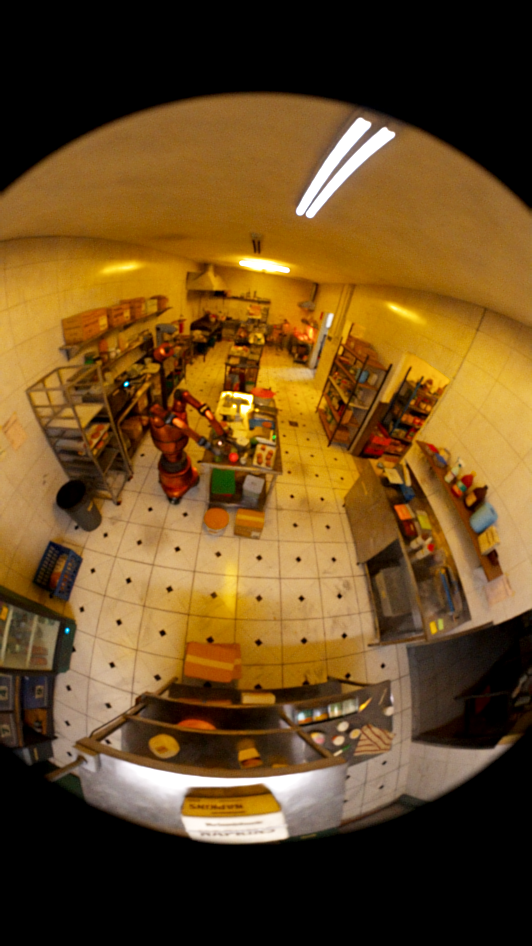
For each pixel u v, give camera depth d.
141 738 0.334
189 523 2.397
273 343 8.152
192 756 0.323
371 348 3.180
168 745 0.323
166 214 0.926
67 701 0.693
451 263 0.664
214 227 1.397
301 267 3.418
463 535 1.374
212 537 2.329
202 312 6.670
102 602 1.560
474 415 1.353
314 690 1.163
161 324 3.284
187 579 1.950
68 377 1.699
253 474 2.752
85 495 1.771
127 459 2.516
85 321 1.415
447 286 1.108
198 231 1.529
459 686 1.020
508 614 0.654
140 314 2.427
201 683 1.268
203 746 0.375
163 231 1.404
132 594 1.710
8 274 0.431
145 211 0.781
